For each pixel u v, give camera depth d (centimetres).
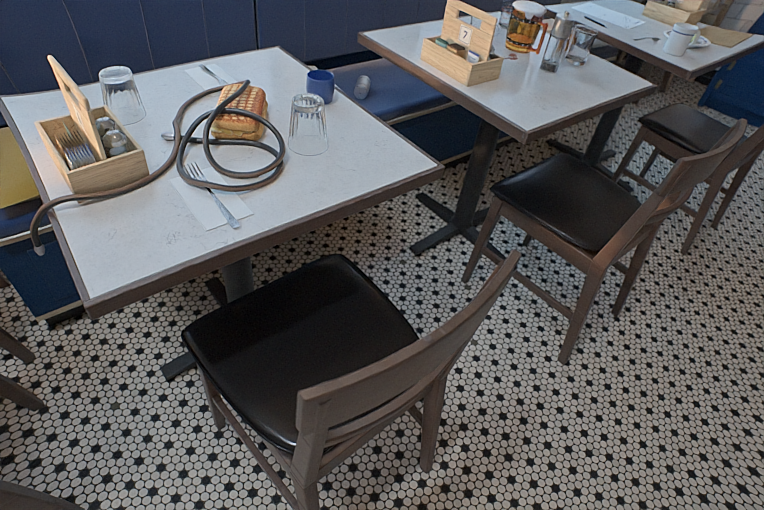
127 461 118.5
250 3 161.4
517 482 126.4
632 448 136.6
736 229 224.9
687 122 199.7
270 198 84.3
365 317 104.0
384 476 124.0
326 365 94.5
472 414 139.7
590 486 127.2
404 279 175.9
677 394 151.9
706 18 350.0
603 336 166.7
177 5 146.6
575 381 151.9
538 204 141.9
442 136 204.4
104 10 134.9
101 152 76.1
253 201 83.2
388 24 204.6
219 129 93.5
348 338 99.6
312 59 191.4
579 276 187.7
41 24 128.7
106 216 76.4
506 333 163.0
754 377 160.4
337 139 101.1
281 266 173.8
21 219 112.8
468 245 193.8
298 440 66.8
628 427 141.5
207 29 157.5
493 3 237.3
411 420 136.2
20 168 113.0
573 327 145.9
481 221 202.5
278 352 95.2
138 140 92.8
